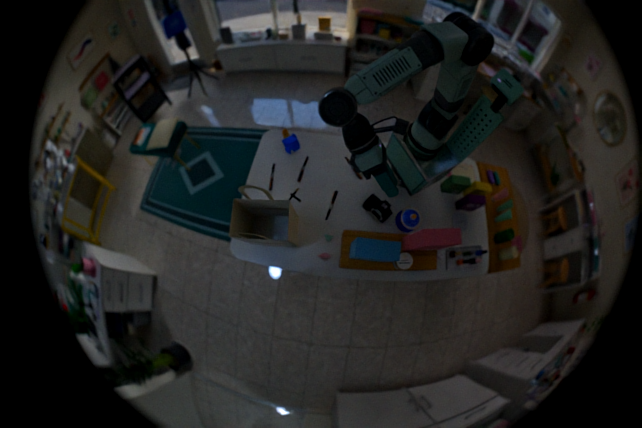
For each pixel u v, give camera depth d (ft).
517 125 6.840
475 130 1.868
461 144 2.166
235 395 2.458
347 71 8.102
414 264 2.208
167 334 3.029
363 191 2.938
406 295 4.336
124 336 1.701
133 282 2.770
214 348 3.235
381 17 5.224
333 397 2.839
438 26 0.811
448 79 1.285
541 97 5.901
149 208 4.841
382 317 4.074
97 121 4.399
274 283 4.368
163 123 4.363
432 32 0.795
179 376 1.906
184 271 4.170
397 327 3.932
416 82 7.313
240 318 3.828
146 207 4.839
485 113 1.637
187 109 6.925
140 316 2.660
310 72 7.954
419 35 0.825
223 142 6.128
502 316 3.708
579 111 3.170
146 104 6.422
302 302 4.201
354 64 7.488
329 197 2.873
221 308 3.876
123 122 6.356
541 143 6.387
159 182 5.309
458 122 7.155
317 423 1.877
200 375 2.569
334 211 2.784
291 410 2.454
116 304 1.773
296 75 7.841
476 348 3.309
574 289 2.271
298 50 6.755
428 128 2.047
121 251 3.898
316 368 3.337
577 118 3.240
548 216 4.553
